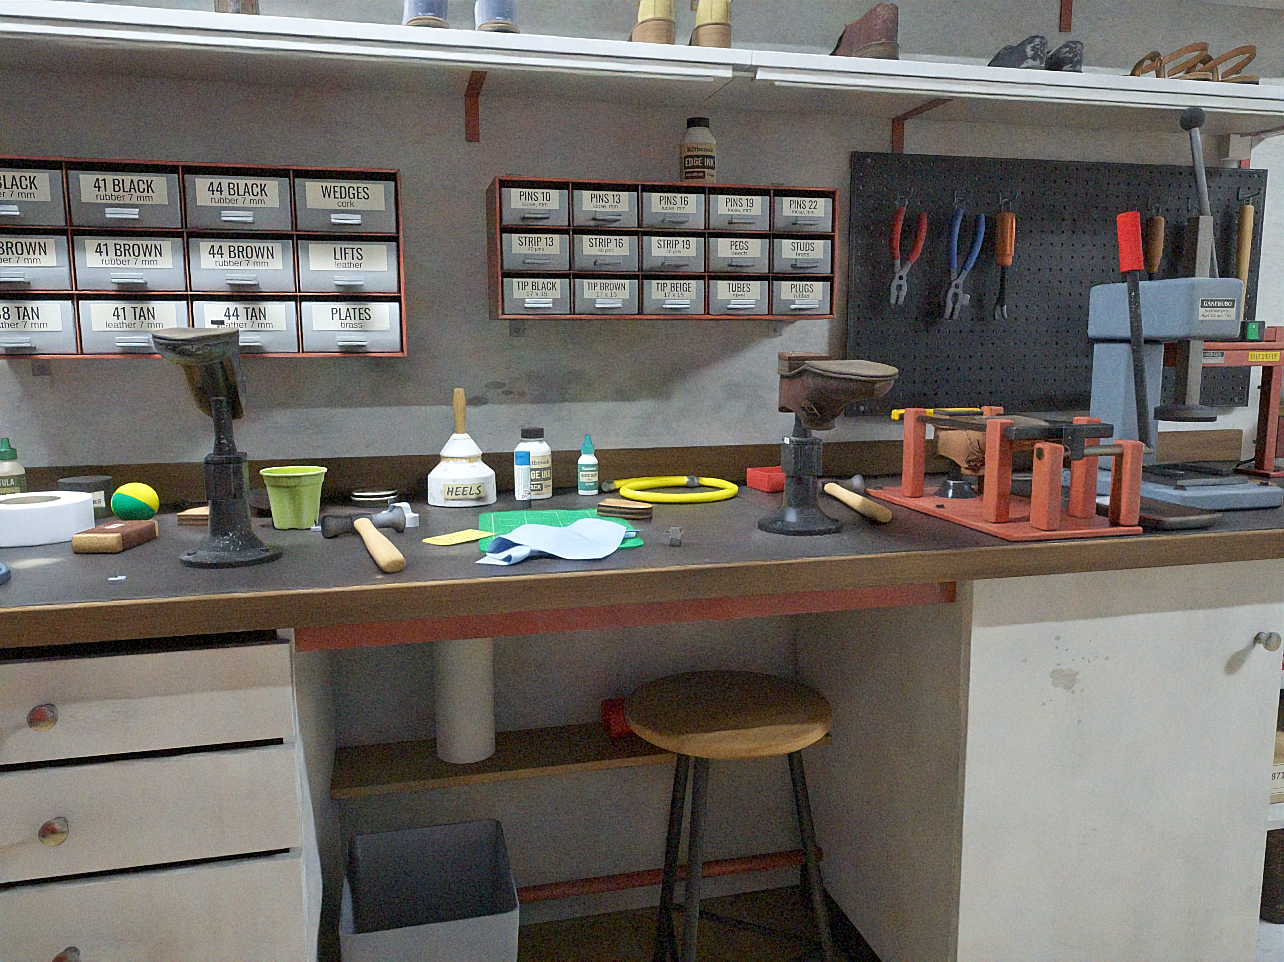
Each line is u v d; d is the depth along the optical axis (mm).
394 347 1579
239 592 1110
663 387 1898
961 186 1966
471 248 1776
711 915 1693
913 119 1945
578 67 1492
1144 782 1508
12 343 1427
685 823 2038
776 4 1848
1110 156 2062
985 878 1461
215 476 1234
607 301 1657
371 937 1317
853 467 1996
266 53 1390
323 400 1750
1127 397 1762
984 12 1950
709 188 1714
